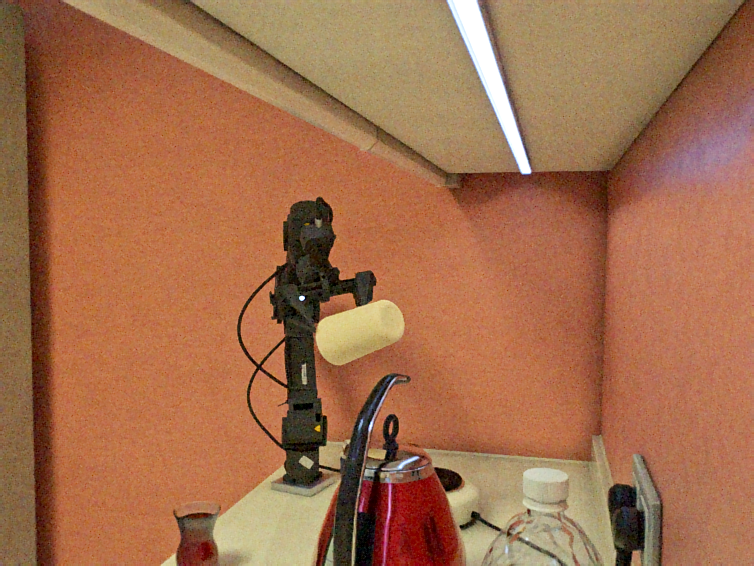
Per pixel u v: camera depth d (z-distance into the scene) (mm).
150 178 1651
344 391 1565
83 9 341
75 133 1693
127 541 1722
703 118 505
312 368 1325
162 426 1681
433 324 1508
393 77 584
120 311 1691
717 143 460
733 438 404
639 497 732
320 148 1546
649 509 658
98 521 1739
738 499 390
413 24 442
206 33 426
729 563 407
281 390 1602
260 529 1104
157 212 1652
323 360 1573
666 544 621
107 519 1733
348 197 1537
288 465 1279
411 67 550
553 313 1446
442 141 950
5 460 1582
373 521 786
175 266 1648
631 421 906
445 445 1517
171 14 387
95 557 1747
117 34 1650
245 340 1616
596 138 913
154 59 1631
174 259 1648
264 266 1594
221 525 1118
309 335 1372
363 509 796
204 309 1637
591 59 523
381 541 779
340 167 1538
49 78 1701
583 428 1445
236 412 1632
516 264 1459
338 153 1537
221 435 1645
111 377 1707
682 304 570
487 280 1475
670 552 601
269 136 1574
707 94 493
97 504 1737
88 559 1753
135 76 1645
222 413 1641
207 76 1601
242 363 1621
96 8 340
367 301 1126
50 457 1763
